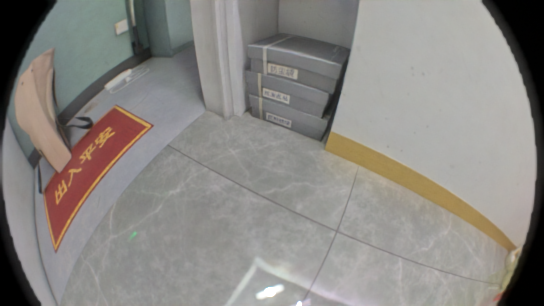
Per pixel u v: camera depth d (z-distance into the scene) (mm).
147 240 324
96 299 197
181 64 882
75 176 401
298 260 320
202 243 334
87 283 214
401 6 163
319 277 297
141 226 341
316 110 443
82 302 168
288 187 419
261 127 538
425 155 329
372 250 323
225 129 531
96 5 378
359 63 293
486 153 198
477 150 217
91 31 488
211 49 405
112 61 782
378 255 315
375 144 395
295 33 497
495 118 141
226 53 410
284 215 378
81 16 328
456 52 148
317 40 455
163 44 926
